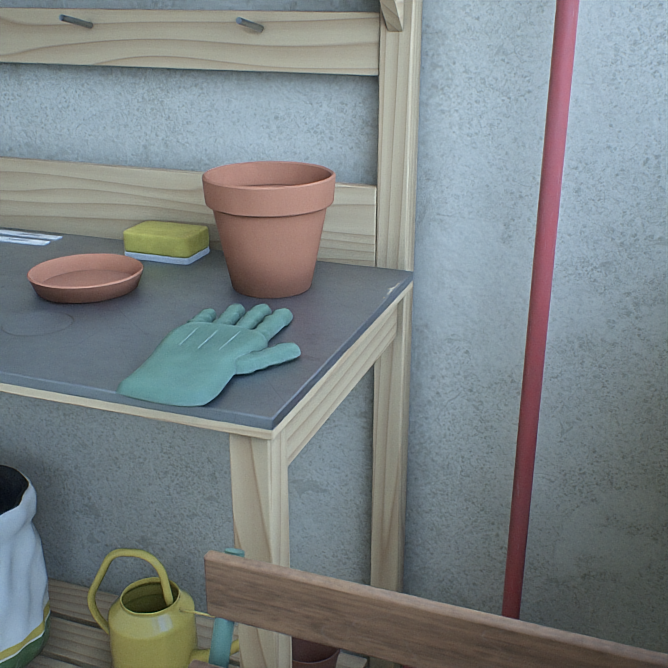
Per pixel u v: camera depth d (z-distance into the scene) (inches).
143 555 50.50
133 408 31.69
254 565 24.96
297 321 38.01
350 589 24.00
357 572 54.35
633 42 39.20
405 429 48.75
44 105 50.75
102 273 43.51
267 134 46.65
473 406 47.87
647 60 39.25
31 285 42.48
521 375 46.32
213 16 43.81
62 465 59.86
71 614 57.67
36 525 62.71
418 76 42.34
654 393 44.22
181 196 47.59
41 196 50.74
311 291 41.60
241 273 40.44
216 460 55.18
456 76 42.32
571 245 43.15
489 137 42.75
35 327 37.43
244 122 46.86
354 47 41.93
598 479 46.81
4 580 48.91
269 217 38.53
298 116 45.72
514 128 42.21
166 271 44.44
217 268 44.87
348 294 41.20
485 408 47.67
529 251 43.96
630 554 47.64
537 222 40.21
